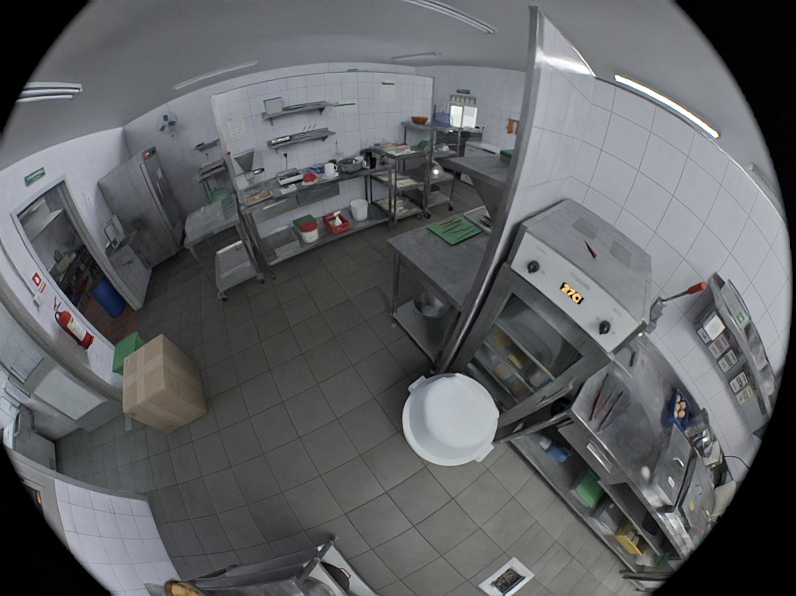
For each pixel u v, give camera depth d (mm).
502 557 616
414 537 824
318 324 1943
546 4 365
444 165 4476
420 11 927
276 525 828
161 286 2296
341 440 1293
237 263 2184
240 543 665
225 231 3123
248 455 1151
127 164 1429
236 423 1304
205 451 1101
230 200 2000
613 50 423
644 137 386
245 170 1785
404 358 1721
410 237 1329
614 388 590
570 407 601
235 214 1748
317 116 1999
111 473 595
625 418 494
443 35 1480
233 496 914
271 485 1028
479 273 805
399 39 1783
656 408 457
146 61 496
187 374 1323
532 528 722
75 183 769
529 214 739
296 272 2403
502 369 1159
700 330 330
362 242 2747
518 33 940
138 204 1828
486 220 1485
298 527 843
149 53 430
